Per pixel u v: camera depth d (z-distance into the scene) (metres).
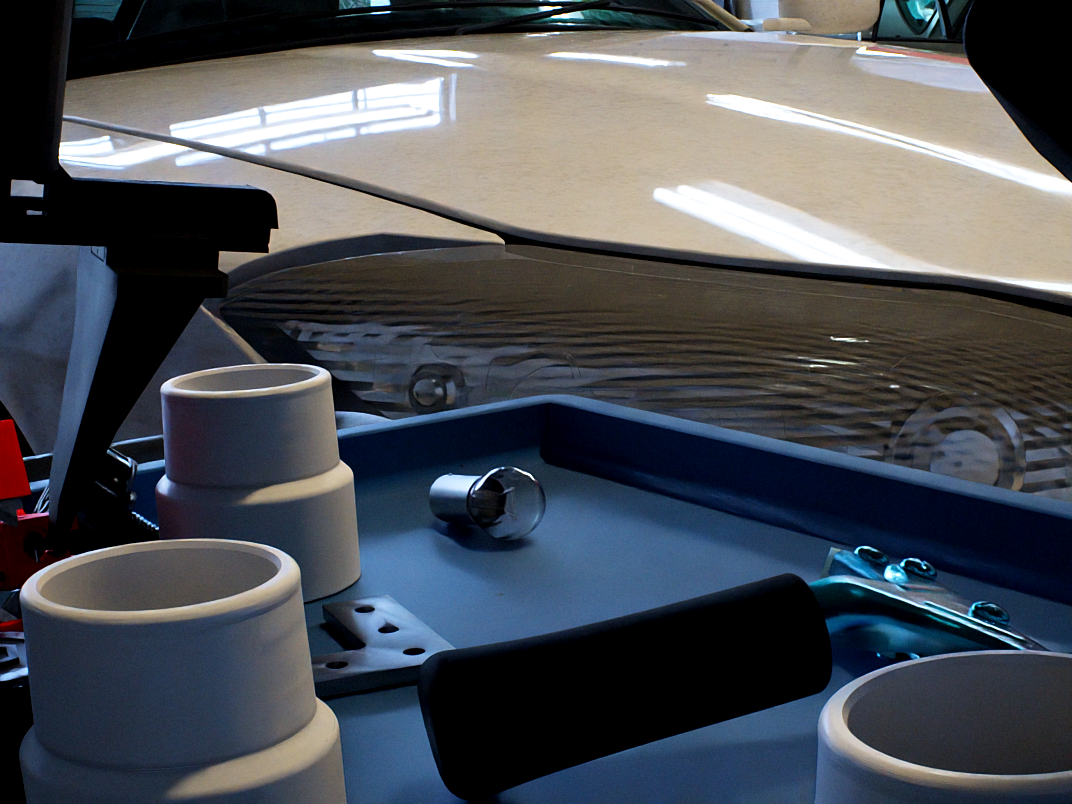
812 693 0.353
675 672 0.340
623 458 0.620
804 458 0.539
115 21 4.648
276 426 0.481
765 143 1.389
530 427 0.651
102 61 2.132
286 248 1.158
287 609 0.291
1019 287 1.079
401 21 2.293
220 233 0.441
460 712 0.331
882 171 1.317
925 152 1.382
